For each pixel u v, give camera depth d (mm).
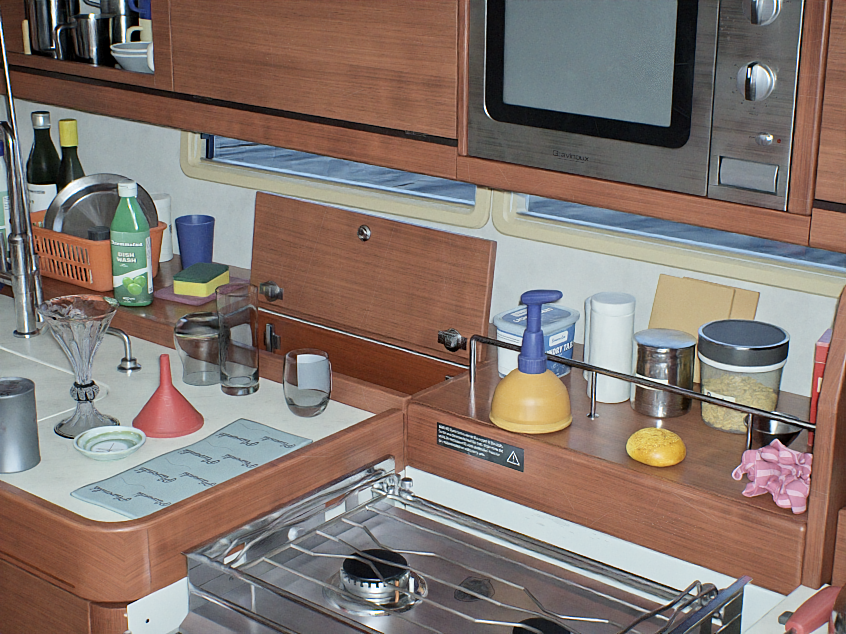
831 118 1744
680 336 2082
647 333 2094
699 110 1851
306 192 2629
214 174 2746
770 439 1937
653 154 1908
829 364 1691
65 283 2660
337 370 2480
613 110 1942
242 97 2364
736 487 1856
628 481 1901
